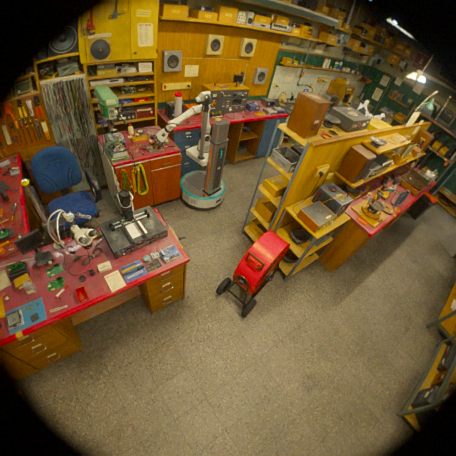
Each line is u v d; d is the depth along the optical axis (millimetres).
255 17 2763
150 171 2665
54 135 2316
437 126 4823
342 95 4857
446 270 3503
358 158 2193
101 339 1996
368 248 3447
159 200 3073
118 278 1575
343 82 4775
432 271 3415
